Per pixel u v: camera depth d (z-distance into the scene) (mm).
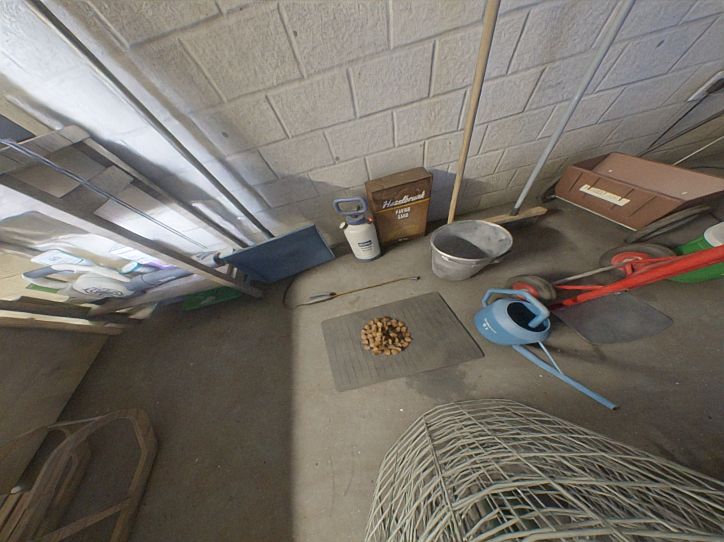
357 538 477
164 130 482
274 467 591
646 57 576
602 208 806
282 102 531
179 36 406
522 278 653
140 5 368
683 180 672
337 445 593
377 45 464
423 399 620
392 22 437
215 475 608
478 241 789
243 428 672
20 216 697
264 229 807
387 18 430
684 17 510
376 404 637
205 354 883
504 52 514
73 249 875
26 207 410
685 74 636
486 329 640
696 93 693
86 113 487
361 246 892
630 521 186
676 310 630
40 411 786
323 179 764
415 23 443
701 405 497
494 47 502
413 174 725
